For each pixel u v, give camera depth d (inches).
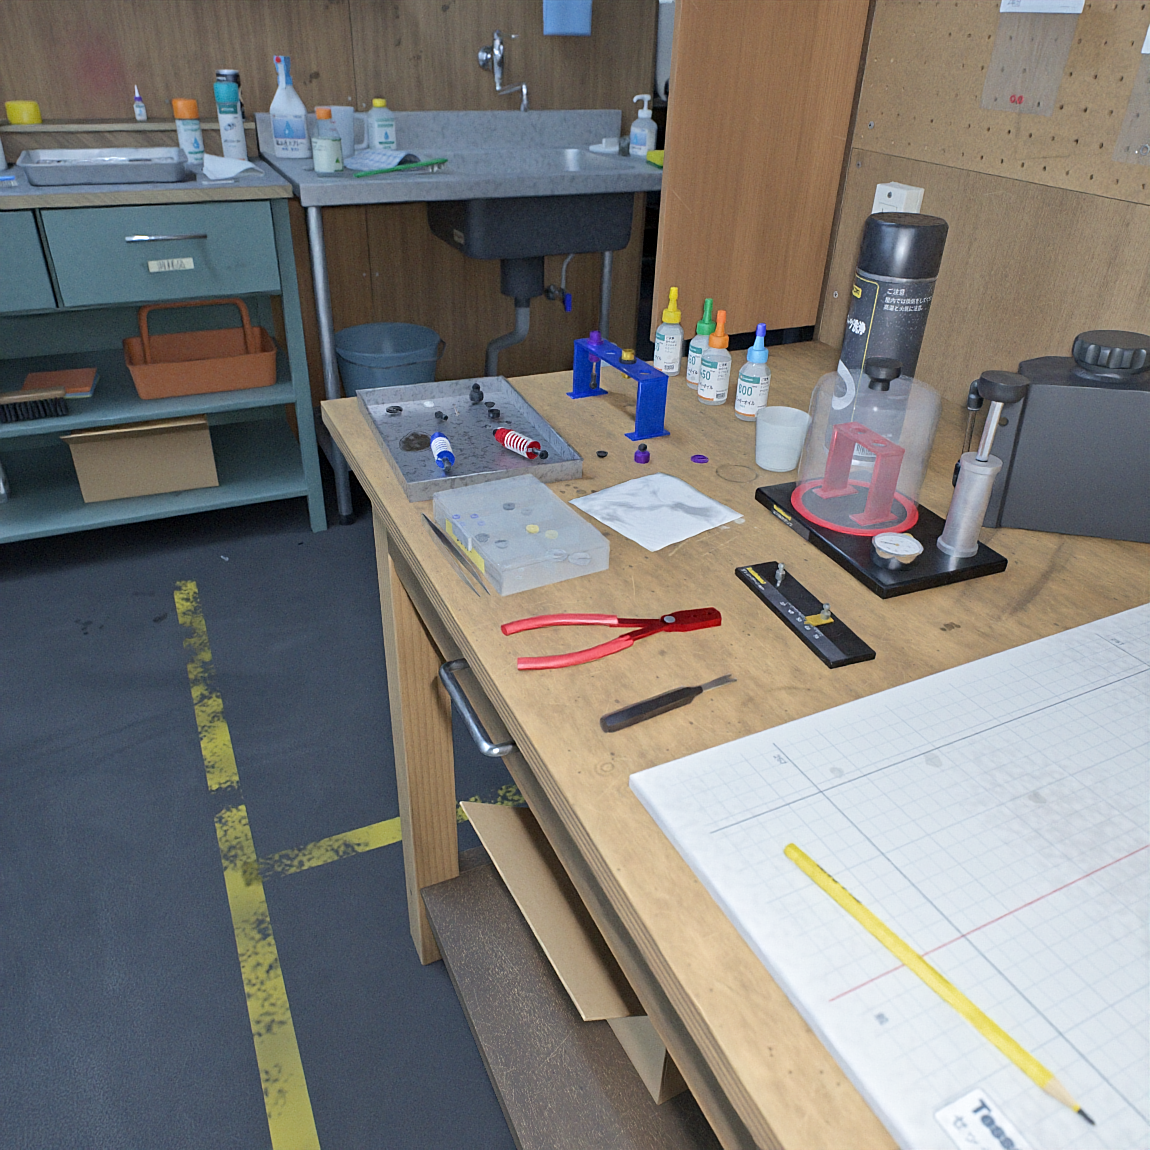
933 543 27.03
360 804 61.12
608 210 90.89
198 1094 44.63
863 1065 13.59
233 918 53.22
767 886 16.34
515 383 39.11
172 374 82.49
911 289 29.68
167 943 51.70
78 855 56.80
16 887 54.64
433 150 97.10
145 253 73.66
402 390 36.53
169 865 56.36
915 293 29.77
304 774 63.34
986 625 24.38
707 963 15.43
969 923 15.79
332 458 92.88
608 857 17.30
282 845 57.95
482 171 98.70
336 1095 44.78
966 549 26.33
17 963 50.36
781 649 23.18
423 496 29.49
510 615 24.12
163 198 72.20
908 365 31.16
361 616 79.90
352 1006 48.78
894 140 38.97
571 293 114.10
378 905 54.31
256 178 77.46
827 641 23.12
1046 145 32.76
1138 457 26.81
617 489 30.51
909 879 16.57
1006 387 23.73
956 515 26.00
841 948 15.29
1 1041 46.59
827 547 26.94
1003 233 35.05
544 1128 37.61
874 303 30.22
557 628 23.68
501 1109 44.45
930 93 36.84
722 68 37.51
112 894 54.41
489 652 22.71
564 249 91.20
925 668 22.68
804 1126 13.20
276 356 94.31
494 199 85.70
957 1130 12.83
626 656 22.73
